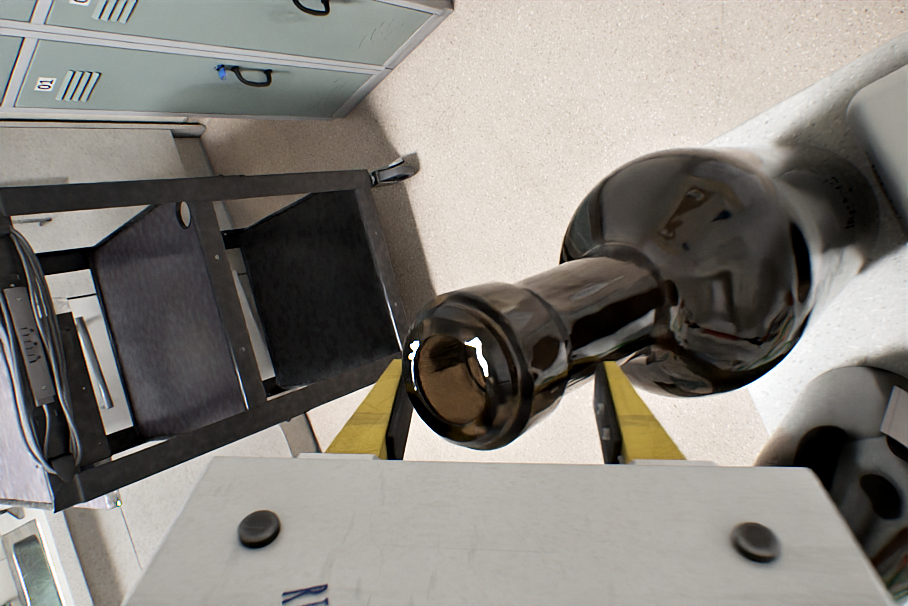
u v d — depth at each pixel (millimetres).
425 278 1875
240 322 1364
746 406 1336
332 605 82
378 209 1953
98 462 1151
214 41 1342
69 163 2075
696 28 1268
